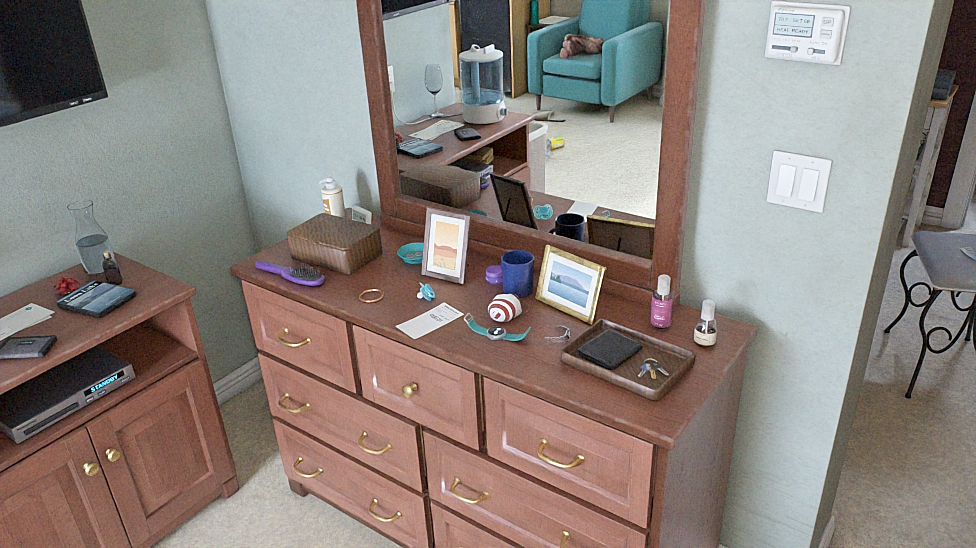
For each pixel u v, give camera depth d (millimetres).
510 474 1788
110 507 2153
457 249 1987
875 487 2461
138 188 2486
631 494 1578
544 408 1625
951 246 2801
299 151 2550
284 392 2262
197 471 2379
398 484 2106
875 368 2999
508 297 1825
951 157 3876
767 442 1935
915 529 2308
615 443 1544
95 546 2153
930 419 2730
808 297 1708
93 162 2344
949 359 3029
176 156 2568
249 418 2897
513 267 1881
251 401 2986
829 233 1620
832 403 1782
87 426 2034
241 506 2507
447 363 1754
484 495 1869
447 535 2068
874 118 1476
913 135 1574
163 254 2622
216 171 2710
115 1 2275
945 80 3490
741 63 1580
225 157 2726
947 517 2342
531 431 1682
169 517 2333
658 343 1698
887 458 2571
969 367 2979
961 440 2631
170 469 2291
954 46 3671
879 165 1506
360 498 2260
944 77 3532
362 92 2261
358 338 1920
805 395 1815
